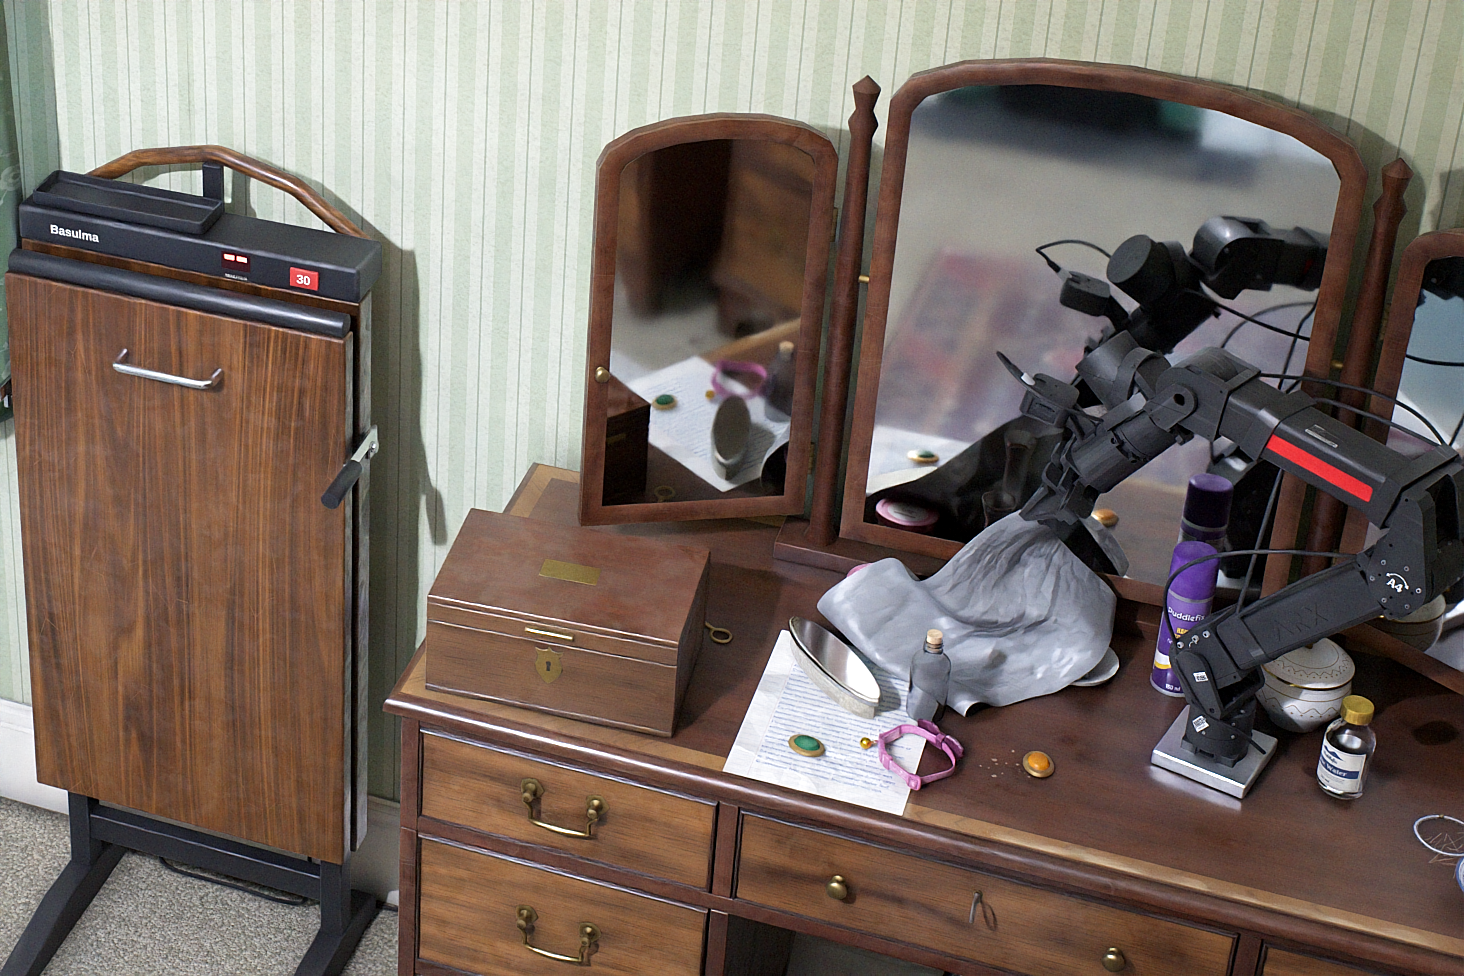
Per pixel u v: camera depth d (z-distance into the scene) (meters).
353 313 3.009
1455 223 2.657
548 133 2.998
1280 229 2.620
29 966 3.424
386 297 3.178
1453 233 2.521
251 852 3.461
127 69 3.175
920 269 2.778
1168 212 2.656
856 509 2.912
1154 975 2.561
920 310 2.796
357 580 3.177
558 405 3.153
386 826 3.528
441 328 3.168
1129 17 2.690
